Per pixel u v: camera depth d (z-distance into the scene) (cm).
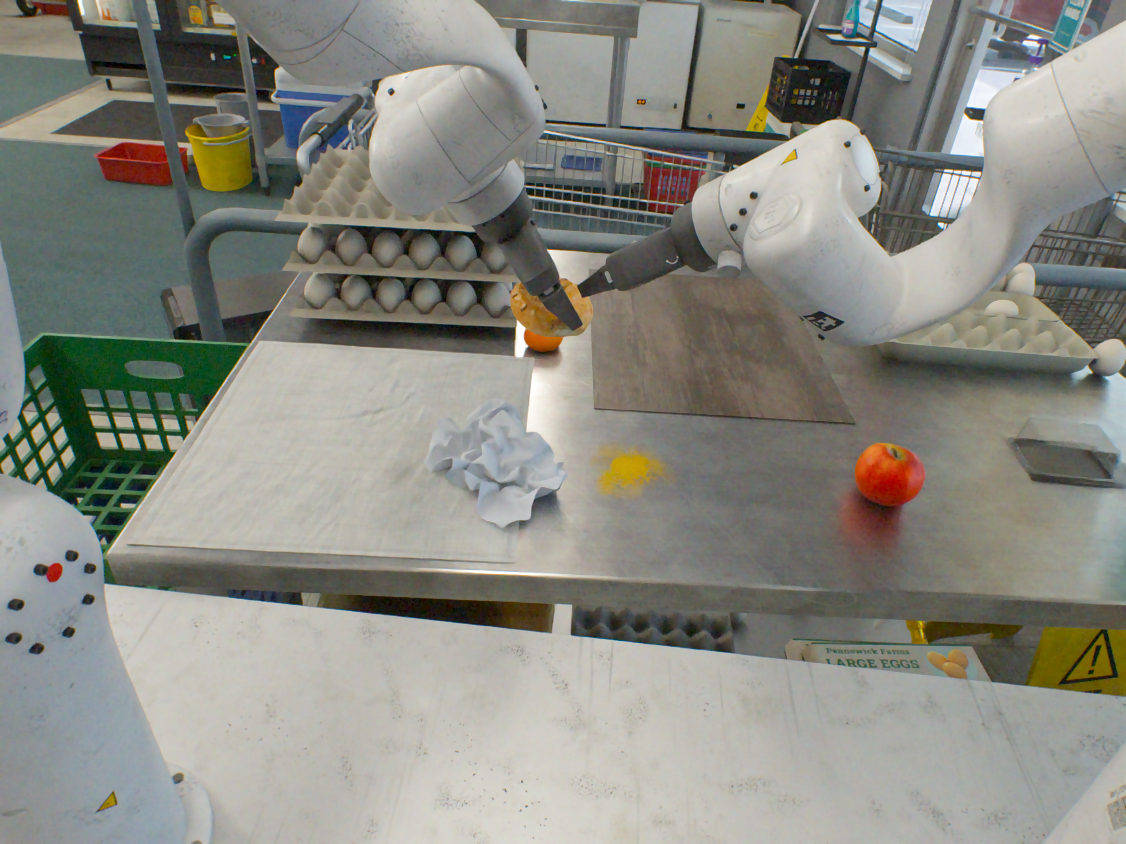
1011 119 43.7
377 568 71.0
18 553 32.9
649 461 86.9
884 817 57.2
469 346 104.7
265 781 55.9
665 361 105.0
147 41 123.7
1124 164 41.9
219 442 83.8
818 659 129.6
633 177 452.6
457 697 62.7
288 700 61.4
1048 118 42.4
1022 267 129.5
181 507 75.2
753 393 100.0
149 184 386.0
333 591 72.6
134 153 402.1
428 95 57.8
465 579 71.8
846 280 53.4
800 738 62.0
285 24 41.6
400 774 57.1
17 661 34.1
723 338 111.6
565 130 203.1
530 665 65.8
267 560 70.7
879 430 95.5
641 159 194.9
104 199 366.0
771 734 62.1
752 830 55.7
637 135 204.1
